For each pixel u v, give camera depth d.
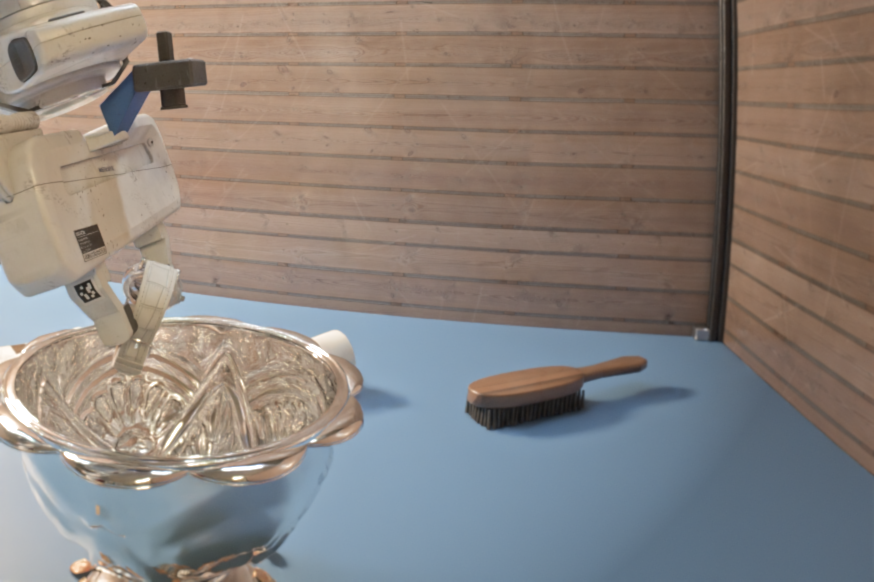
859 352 0.536
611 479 0.527
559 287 0.921
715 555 0.423
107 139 0.389
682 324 0.859
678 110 0.868
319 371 0.432
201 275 1.112
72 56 0.335
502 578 0.415
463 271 0.970
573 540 0.450
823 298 0.596
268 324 0.968
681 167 0.866
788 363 0.652
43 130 1.219
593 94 0.910
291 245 1.060
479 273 0.962
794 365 0.640
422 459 0.583
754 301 0.743
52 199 0.318
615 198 0.897
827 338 0.584
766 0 0.739
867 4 0.540
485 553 0.443
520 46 0.946
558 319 0.920
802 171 0.649
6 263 0.312
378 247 1.014
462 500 0.513
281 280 1.065
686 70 0.865
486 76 0.963
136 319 0.367
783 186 0.689
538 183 0.935
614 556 0.429
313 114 1.051
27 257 0.309
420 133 0.995
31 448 0.310
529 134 0.941
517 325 0.940
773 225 0.708
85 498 0.311
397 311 1.002
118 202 0.389
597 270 0.903
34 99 0.382
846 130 0.571
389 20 1.012
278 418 0.459
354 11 1.030
